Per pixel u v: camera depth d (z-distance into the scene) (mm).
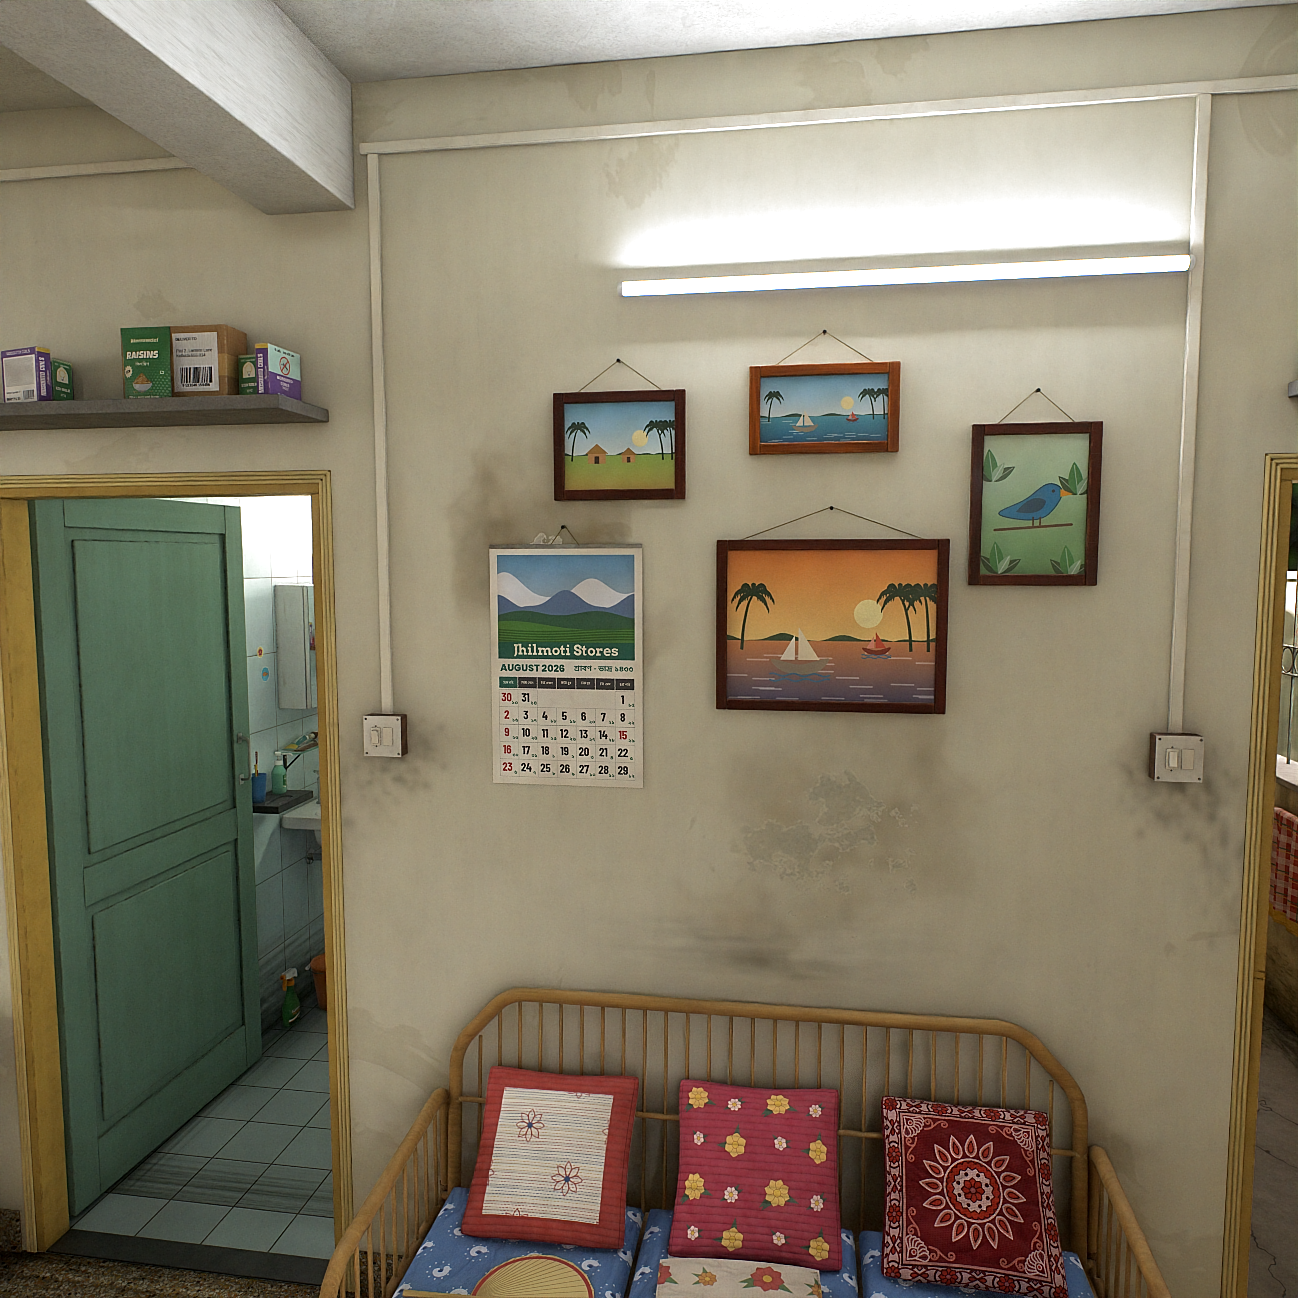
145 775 2975
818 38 2004
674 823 2219
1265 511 1963
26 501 2504
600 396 2138
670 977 2253
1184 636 2001
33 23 1444
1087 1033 2114
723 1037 2245
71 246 2331
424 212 2188
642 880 2243
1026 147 1979
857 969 2181
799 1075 2224
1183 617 1998
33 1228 2590
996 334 2019
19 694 2489
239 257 2267
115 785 2852
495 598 2235
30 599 2521
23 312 2367
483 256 2175
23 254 2353
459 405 2214
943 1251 1911
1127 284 1972
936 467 2061
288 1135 3126
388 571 2267
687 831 2216
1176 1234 2121
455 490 2233
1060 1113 2138
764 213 2072
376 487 2250
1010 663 2072
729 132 2069
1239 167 1921
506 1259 1994
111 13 1435
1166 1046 2090
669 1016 2261
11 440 2402
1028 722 2077
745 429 2117
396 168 2189
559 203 2138
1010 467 2026
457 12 1907
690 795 2208
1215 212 1935
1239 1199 2089
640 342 2137
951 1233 1922
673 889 2233
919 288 2035
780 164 2058
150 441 2343
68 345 2355
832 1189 2023
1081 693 2054
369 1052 2392
